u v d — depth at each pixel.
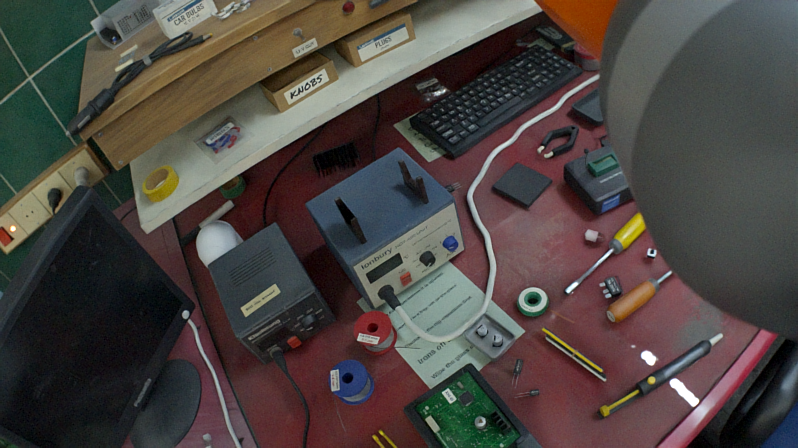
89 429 0.527
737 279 0.124
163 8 0.596
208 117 0.742
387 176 0.720
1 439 0.502
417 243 0.675
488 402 0.565
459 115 0.926
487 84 0.967
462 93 0.964
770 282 0.113
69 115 0.878
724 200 0.117
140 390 0.617
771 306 0.119
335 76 0.705
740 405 0.760
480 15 0.749
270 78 0.718
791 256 0.103
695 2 0.128
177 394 0.680
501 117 0.913
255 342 0.650
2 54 0.708
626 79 0.160
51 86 0.817
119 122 0.557
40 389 0.457
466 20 0.746
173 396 0.678
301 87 0.683
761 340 0.525
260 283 0.679
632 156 0.160
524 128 0.890
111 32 0.691
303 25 0.621
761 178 0.105
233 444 0.625
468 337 0.642
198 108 0.611
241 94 0.761
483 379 0.583
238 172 0.647
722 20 0.115
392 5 0.671
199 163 0.663
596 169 0.726
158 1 0.708
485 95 0.948
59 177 0.907
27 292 0.443
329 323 0.710
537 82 0.951
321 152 0.925
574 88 0.931
